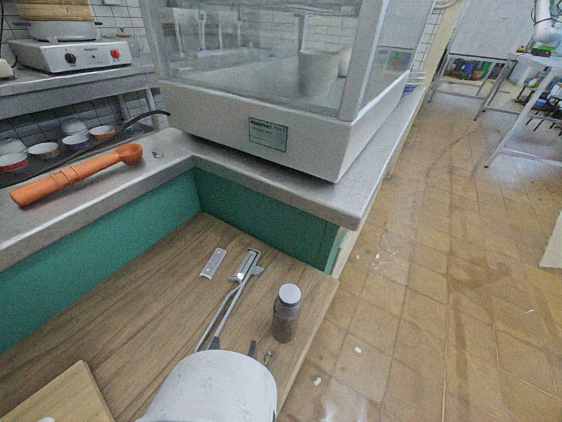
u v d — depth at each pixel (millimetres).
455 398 855
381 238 1490
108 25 1300
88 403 235
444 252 1420
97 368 272
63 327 305
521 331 1058
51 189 293
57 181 293
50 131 1260
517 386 889
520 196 1948
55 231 271
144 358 283
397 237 1504
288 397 841
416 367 931
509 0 3158
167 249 416
